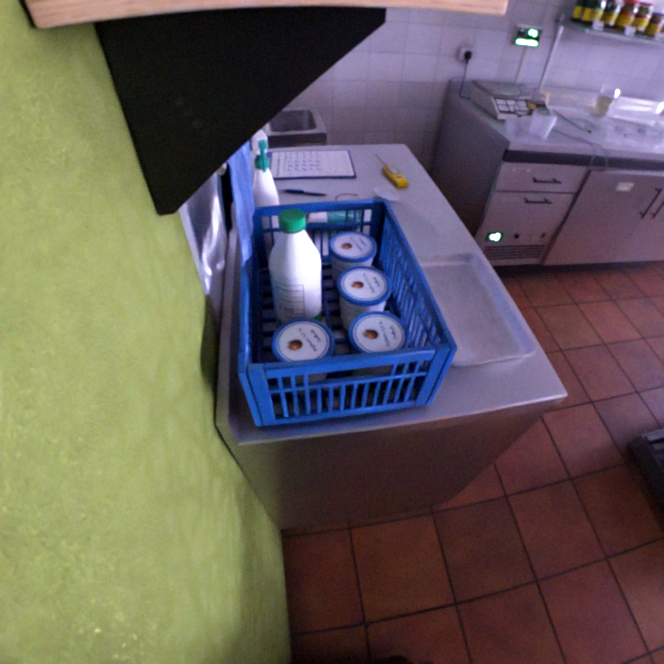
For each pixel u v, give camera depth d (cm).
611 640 100.9
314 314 63.0
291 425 59.1
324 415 57.8
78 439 18.2
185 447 36.7
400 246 65.4
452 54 175.6
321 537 126.4
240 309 52.3
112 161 24.7
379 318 58.4
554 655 99.5
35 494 14.1
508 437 76.7
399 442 66.7
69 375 18.1
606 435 151.5
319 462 68.7
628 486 135.7
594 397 164.9
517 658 99.7
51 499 15.1
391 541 125.5
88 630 15.7
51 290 17.1
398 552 123.0
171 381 35.1
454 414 60.7
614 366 177.2
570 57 179.7
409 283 63.9
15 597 11.9
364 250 69.6
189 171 31.4
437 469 86.1
